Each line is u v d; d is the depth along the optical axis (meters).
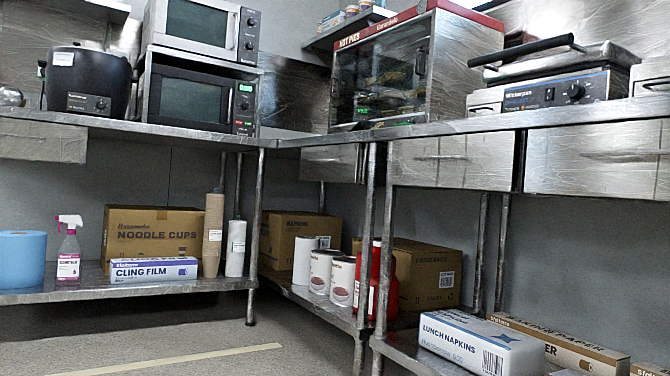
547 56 1.132
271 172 2.821
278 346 1.830
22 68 2.102
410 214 2.280
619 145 0.783
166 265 1.925
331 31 2.552
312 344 1.886
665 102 0.730
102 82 1.792
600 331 1.450
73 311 2.087
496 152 1.007
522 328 1.376
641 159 0.752
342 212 2.836
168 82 2.019
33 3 2.113
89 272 1.981
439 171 1.157
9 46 2.072
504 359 1.082
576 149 0.849
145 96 1.929
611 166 0.792
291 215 2.389
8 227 2.098
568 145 0.863
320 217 2.454
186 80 2.062
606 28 1.494
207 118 2.121
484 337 1.152
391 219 1.390
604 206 1.465
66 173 2.217
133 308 2.200
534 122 0.934
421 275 1.753
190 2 2.058
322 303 1.750
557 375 0.984
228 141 1.944
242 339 1.884
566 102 1.044
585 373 1.200
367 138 1.452
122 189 2.358
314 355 1.766
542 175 0.906
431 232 2.142
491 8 1.919
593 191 0.817
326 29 2.667
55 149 1.595
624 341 1.387
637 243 1.374
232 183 2.685
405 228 2.306
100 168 2.298
